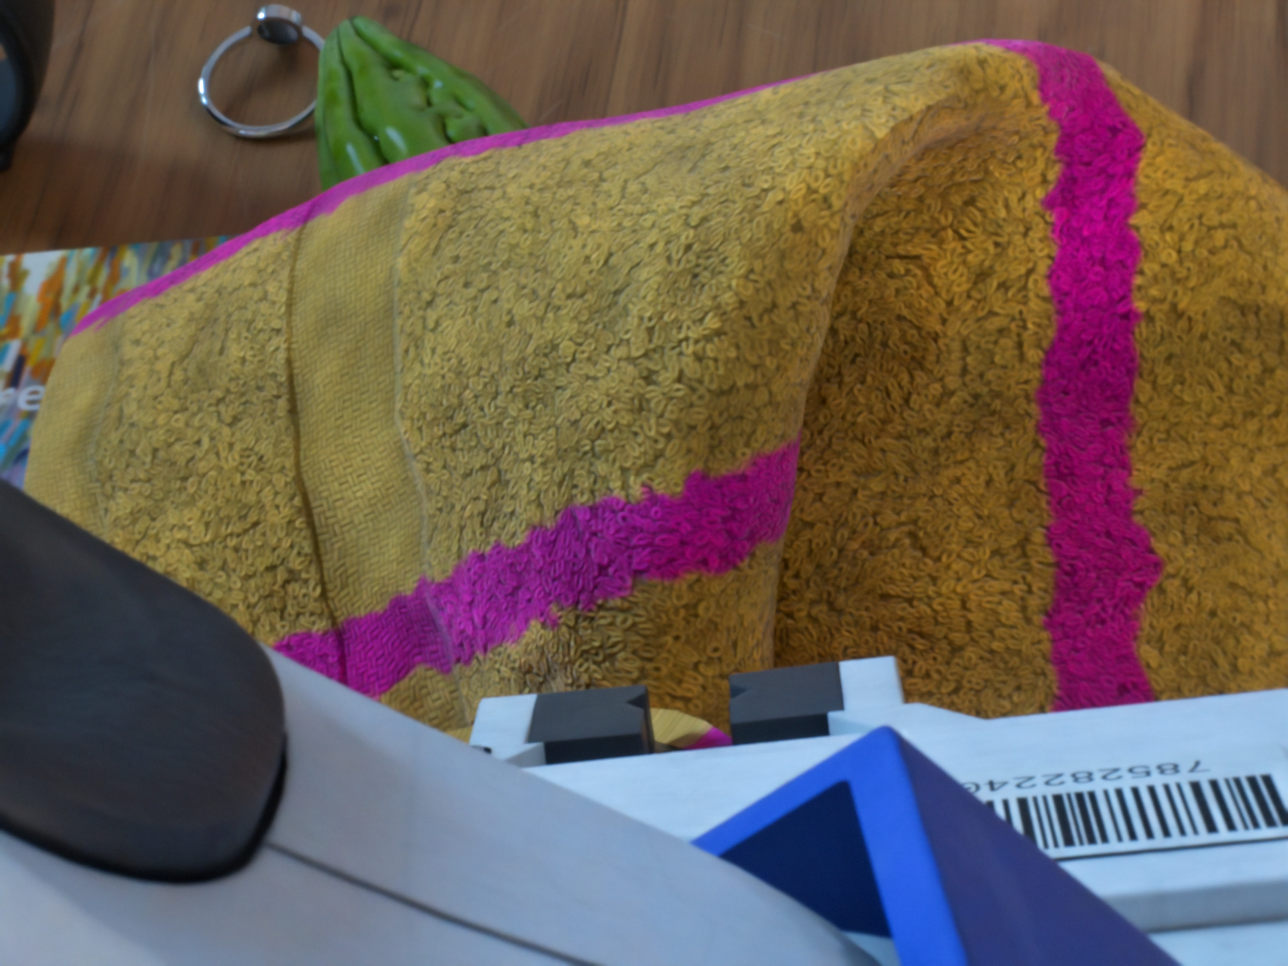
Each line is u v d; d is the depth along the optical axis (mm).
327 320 349
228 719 98
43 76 424
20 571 104
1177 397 333
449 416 333
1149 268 335
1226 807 191
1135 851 186
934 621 320
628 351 316
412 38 452
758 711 252
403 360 339
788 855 118
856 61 439
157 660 100
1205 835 187
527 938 96
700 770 209
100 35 459
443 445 333
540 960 94
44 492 364
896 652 319
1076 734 208
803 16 447
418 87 402
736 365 312
